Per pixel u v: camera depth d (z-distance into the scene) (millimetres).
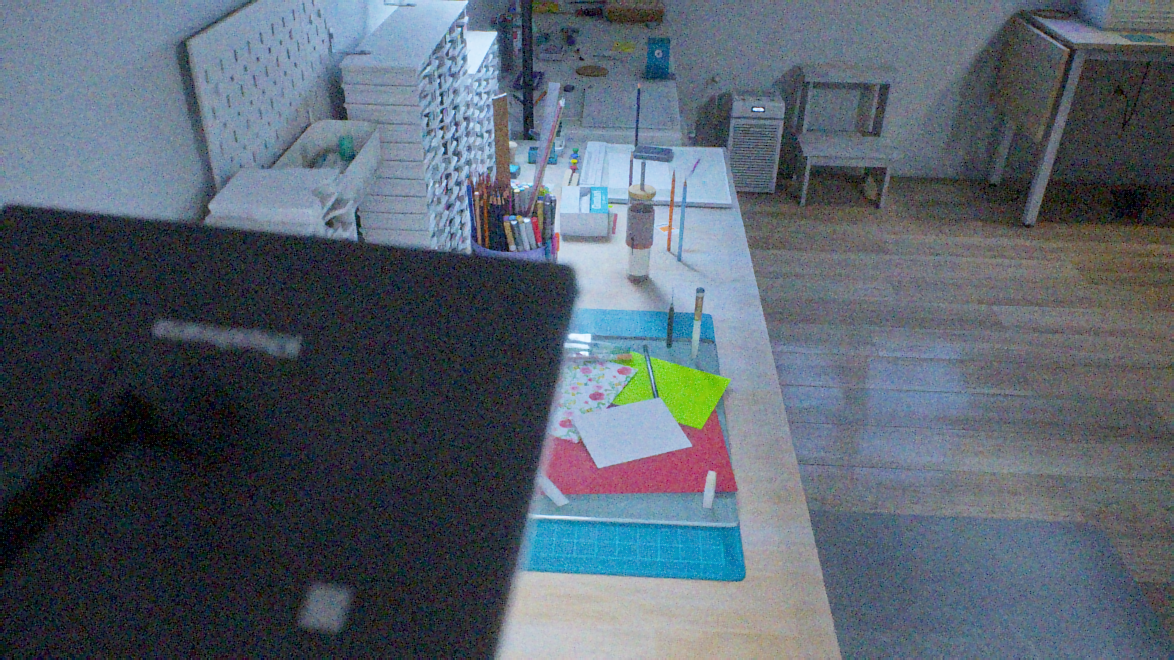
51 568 330
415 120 1339
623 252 1773
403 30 1472
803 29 3826
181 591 322
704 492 1139
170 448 353
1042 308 3129
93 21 789
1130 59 3331
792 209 3798
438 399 356
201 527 335
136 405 318
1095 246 3553
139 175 874
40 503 276
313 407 358
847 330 2978
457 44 1604
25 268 406
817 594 1043
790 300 3141
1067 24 3502
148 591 323
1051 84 3363
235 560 327
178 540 333
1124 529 2211
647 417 1297
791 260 3400
